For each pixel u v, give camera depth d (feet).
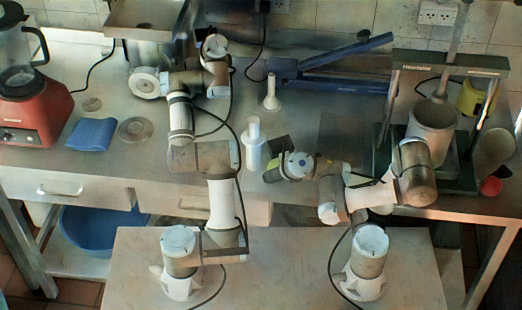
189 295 5.272
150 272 5.518
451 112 5.682
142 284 5.430
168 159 4.875
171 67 6.291
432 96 5.415
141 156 6.108
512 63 6.942
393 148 5.899
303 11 6.808
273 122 6.461
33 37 7.439
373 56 6.993
